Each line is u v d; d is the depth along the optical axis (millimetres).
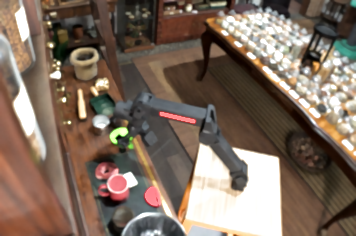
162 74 3090
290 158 2227
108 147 1171
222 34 2341
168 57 3376
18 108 253
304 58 1924
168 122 2513
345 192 1943
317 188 1984
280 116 2642
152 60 3303
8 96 138
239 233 929
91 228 884
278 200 1002
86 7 2739
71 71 1586
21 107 260
